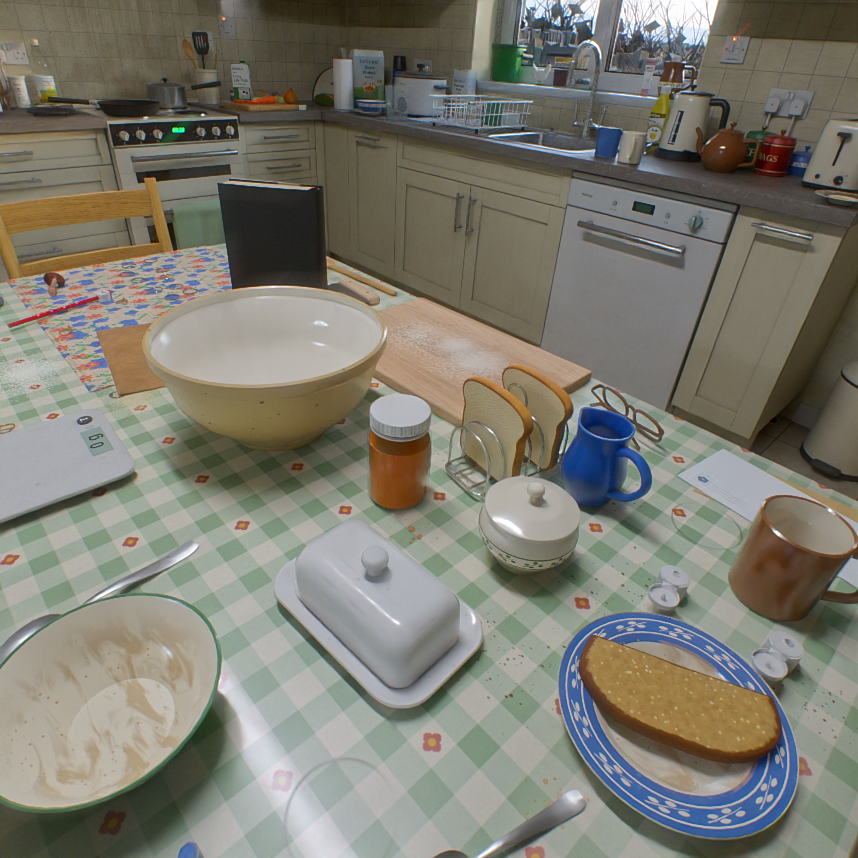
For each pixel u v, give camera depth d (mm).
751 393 1825
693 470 713
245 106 2733
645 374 2077
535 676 467
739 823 364
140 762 389
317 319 805
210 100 2942
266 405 587
